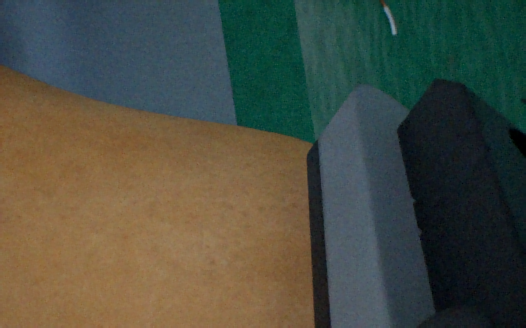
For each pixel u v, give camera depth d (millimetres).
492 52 391
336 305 66
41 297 83
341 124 83
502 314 56
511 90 389
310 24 439
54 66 540
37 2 540
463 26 396
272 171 92
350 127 81
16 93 98
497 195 63
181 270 83
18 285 83
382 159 76
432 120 78
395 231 68
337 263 69
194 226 85
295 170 93
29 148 92
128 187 88
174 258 83
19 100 97
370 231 67
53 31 536
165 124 99
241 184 90
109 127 96
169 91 494
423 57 409
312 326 81
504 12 385
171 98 494
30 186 88
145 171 90
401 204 72
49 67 542
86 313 82
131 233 85
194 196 88
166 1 486
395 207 71
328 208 76
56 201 87
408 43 412
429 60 408
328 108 441
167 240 84
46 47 541
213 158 93
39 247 85
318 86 442
